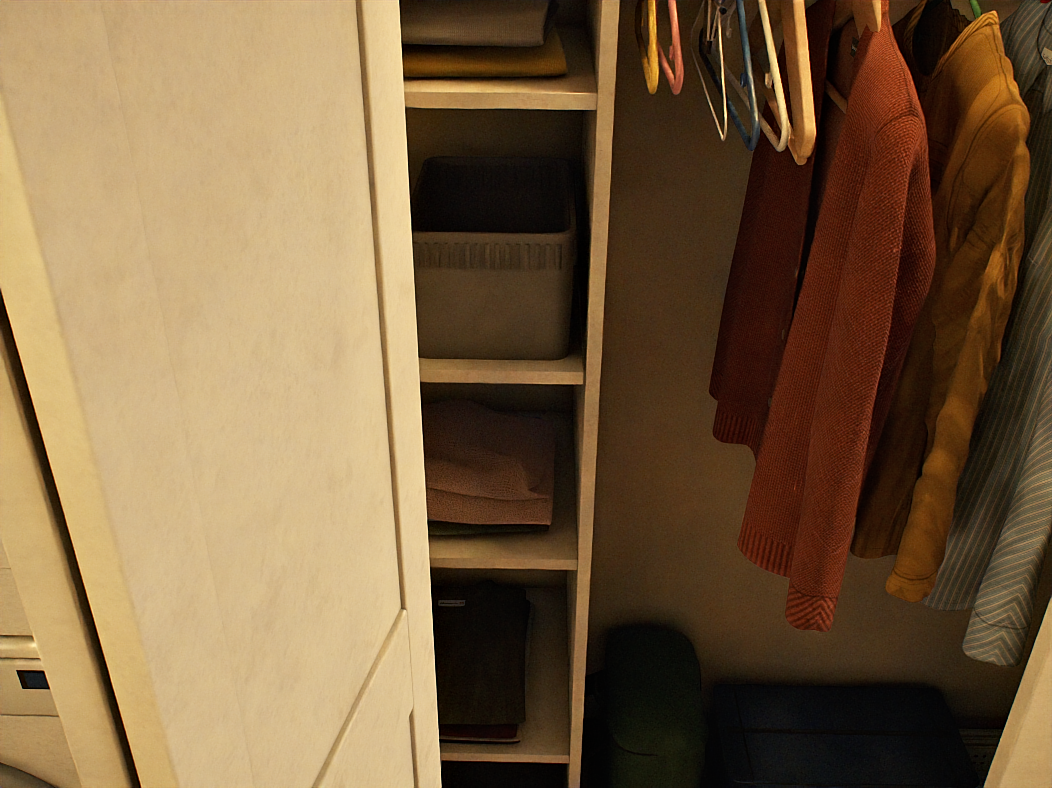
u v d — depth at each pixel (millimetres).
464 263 1197
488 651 1730
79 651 546
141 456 513
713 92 1454
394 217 839
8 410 468
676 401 1718
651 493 1817
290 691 761
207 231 563
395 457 924
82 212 444
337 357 773
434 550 1406
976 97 986
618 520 1849
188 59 524
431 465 1432
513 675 1678
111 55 462
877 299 969
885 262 955
